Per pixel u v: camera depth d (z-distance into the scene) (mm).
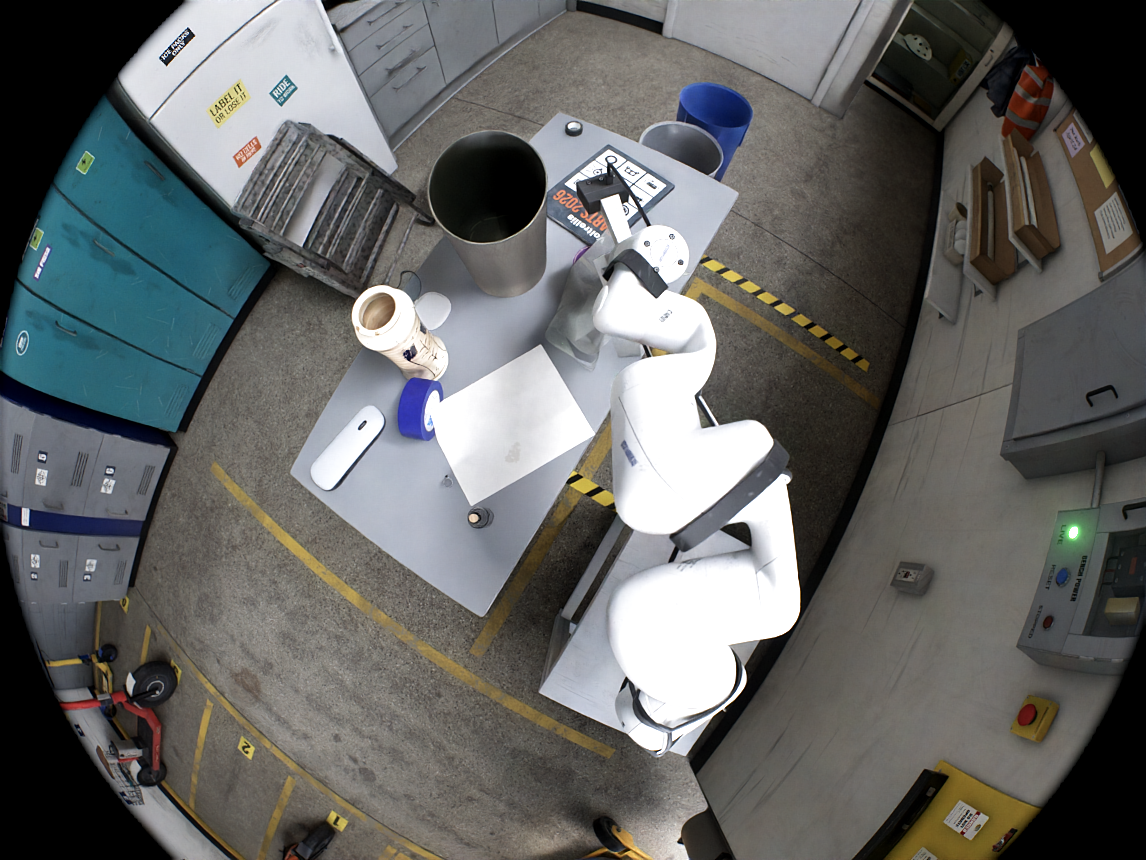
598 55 2016
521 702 1507
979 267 1090
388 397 926
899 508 1249
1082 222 598
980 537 819
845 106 1872
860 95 2045
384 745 1457
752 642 860
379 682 1505
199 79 650
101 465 1106
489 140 724
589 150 1034
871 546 1299
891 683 849
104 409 1067
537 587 1580
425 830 1386
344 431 869
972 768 448
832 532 1603
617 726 829
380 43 1254
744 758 1197
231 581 1547
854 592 1250
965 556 843
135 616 1480
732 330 1739
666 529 375
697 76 1997
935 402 1299
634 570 884
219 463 1629
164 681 1328
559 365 939
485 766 1456
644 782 1452
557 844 1392
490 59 1968
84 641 1314
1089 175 481
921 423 1340
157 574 1530
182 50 488
